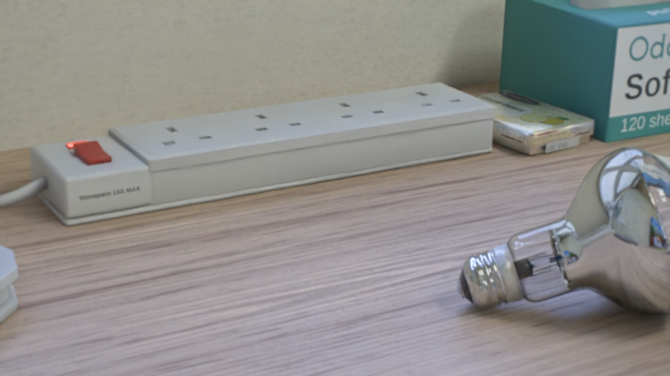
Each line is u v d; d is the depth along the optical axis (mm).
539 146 789
